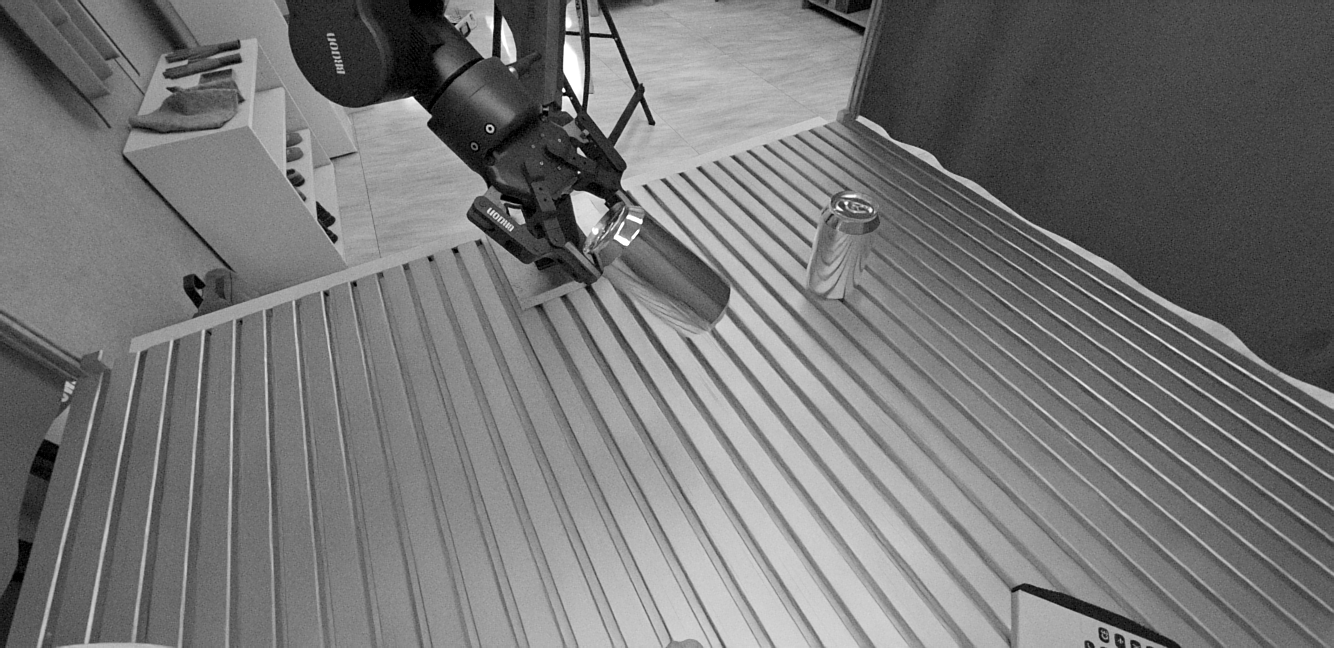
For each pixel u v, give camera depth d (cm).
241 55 186.0
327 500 47.4
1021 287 63.9
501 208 36.3
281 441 51.5
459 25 343.4
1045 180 68.4
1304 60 45.7
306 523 46.0
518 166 37.8
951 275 65.6
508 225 36.4
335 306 64.0
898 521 45.1
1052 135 65.7
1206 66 51.3
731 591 42.7
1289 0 45.1
